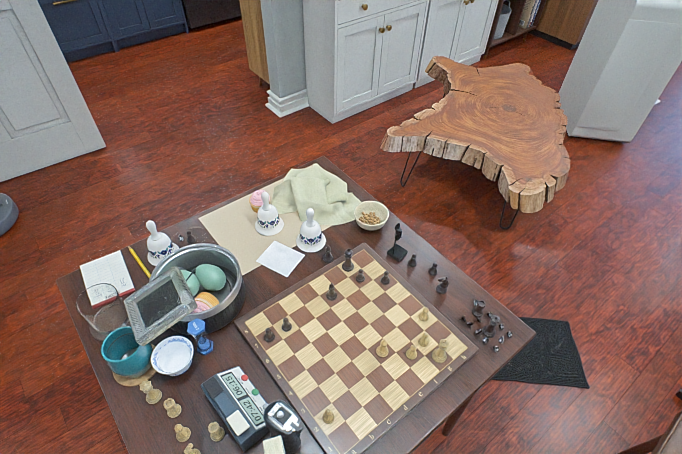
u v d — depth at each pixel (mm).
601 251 2184
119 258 1128
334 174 1387
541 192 1897
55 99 2334
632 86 2502
